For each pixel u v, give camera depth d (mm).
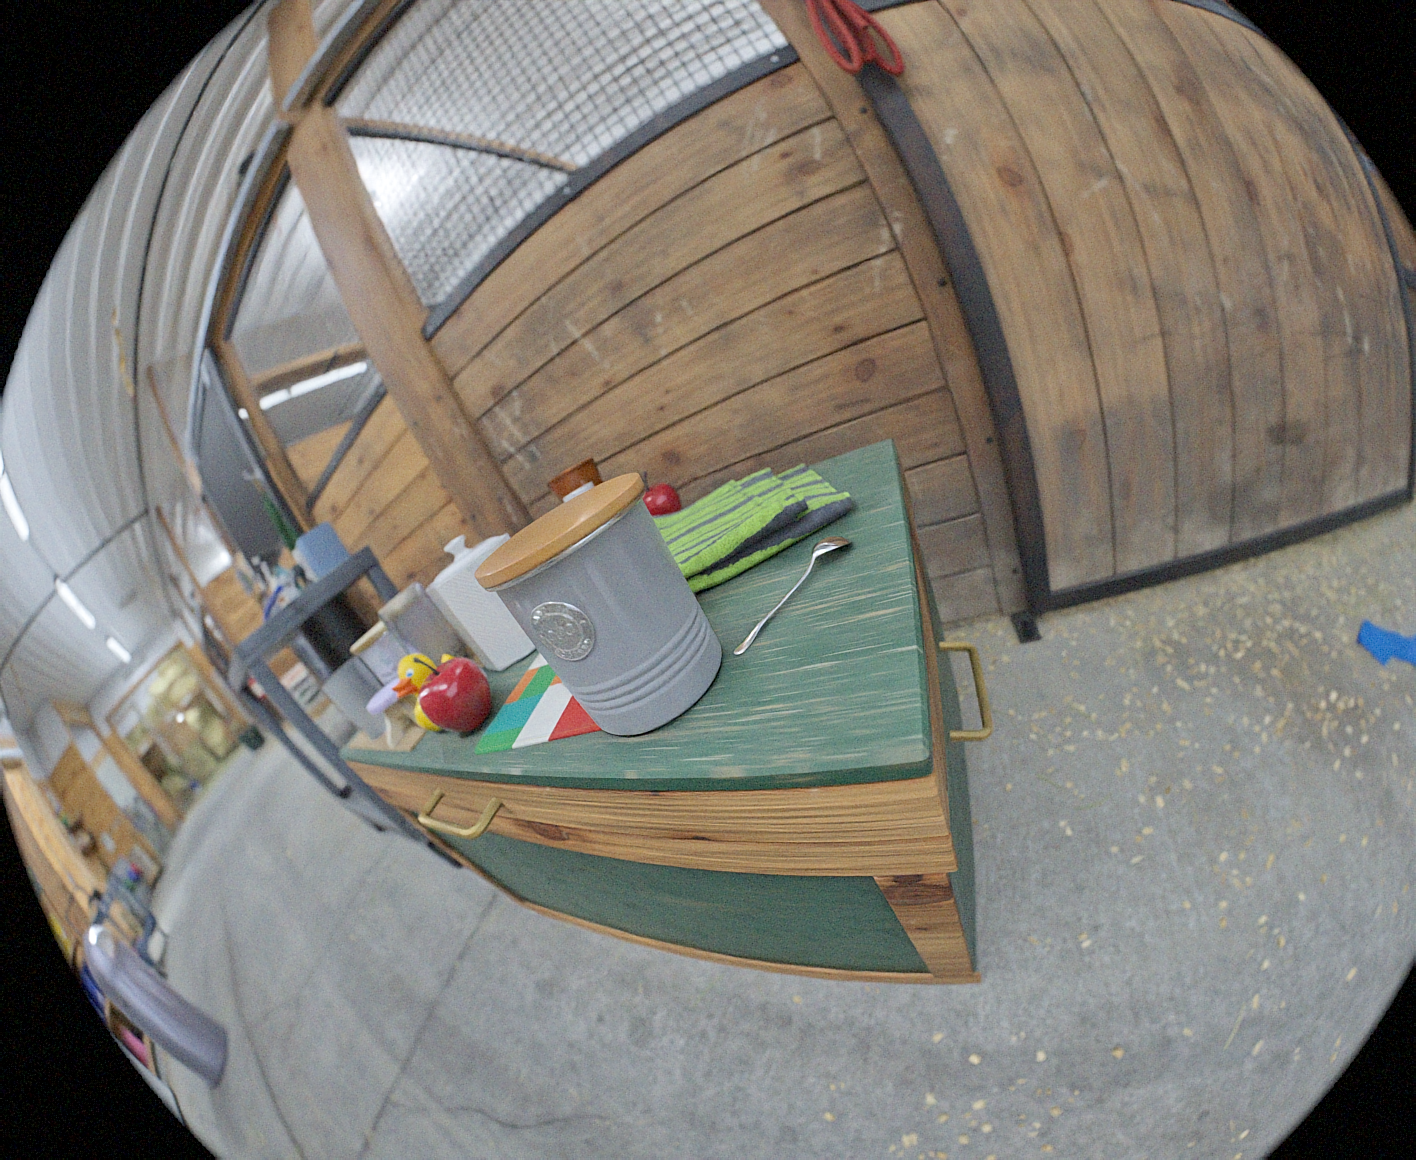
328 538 946
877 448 560
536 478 1097
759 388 838
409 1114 399
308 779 2349
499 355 919
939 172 475
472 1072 497
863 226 620
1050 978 379
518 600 234
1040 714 708
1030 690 763
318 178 644
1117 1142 154
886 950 383
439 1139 356
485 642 488
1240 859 326
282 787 2552
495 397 988
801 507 405
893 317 698
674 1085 439
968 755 725
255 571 1114
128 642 4021
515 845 483
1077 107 334
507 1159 336
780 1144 328
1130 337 520
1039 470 698
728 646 328
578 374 908
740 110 535
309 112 491
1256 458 517
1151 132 301
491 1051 537
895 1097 340
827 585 336
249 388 1223
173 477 2805
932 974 398
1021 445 679
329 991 712
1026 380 623
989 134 417
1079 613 840
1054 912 446
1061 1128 212
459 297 843
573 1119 407
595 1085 459
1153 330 497
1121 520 691
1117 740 587
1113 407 593
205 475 1617
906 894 268
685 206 662
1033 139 398
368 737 550
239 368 1178
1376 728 247
